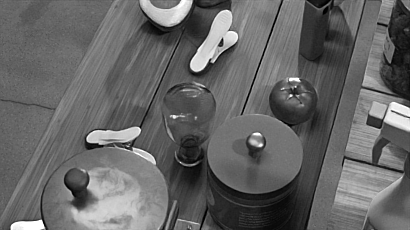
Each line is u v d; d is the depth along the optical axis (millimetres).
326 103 1028
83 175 669
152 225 672
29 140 1944
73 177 667
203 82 1047
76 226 668
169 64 1065
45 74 2067
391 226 760
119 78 1050
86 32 2154
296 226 923
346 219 834
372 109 677
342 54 1078
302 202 942
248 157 863
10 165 1901
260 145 845
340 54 1078
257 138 849
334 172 1895
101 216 672
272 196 847
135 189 688
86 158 710
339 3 1118
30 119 1982
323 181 1881
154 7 1079
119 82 1046
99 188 688
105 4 2216
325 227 1808
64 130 1001
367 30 2165
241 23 1109
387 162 876
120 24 1107
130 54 1075
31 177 959
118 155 713
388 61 912
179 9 1076
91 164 705
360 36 2152
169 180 959
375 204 770
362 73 2075
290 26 1107
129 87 1042
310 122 1011
